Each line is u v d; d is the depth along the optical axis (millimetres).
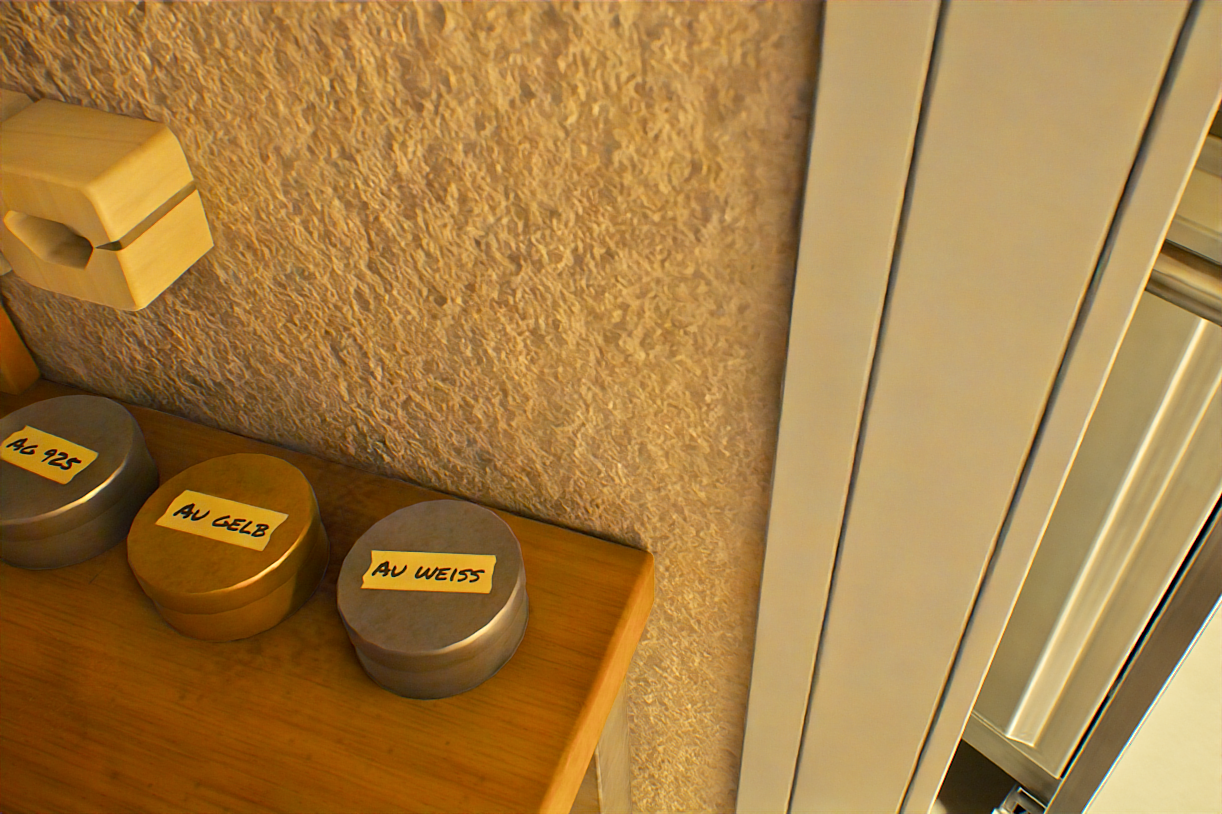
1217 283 520
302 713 404
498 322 405
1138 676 894
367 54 340
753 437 402
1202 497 755
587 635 434
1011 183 284
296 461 499
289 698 409
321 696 410
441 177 365
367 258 404
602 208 351
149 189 385
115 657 420
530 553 463
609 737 506
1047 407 333
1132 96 258
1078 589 861
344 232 399
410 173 368
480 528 431
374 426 478
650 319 378
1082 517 815
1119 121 263
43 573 448
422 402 455
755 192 327
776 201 327
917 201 297
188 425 514
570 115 330
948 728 470
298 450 513
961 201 292
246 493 441
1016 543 377
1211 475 740
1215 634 1458
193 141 392
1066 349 317
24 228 394
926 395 344
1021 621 929
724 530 447
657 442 422
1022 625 931
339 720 403
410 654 387
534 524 475
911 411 350
